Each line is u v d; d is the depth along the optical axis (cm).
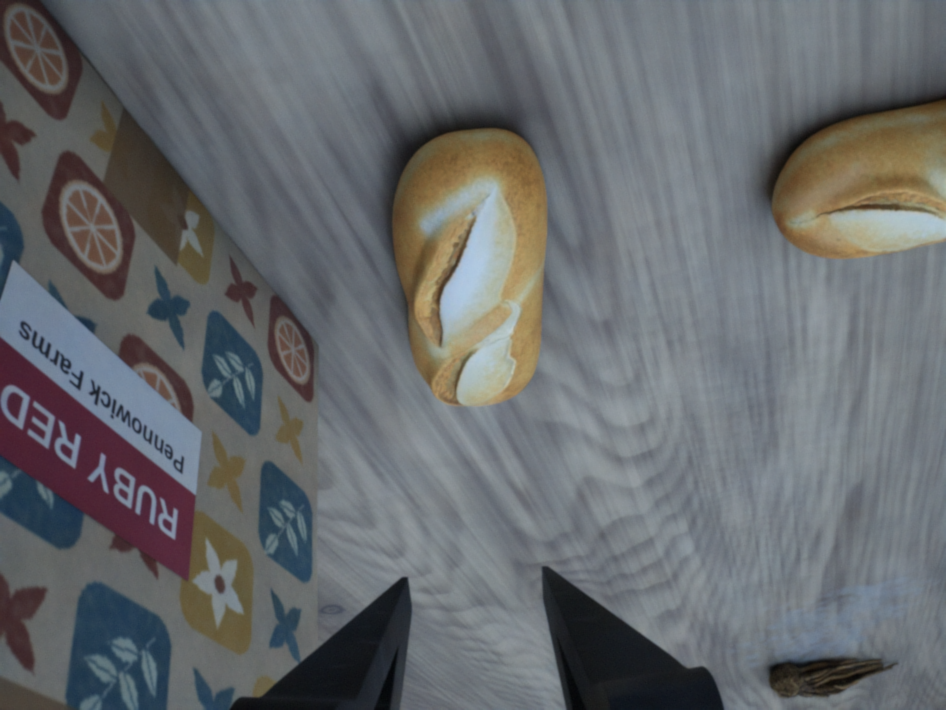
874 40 36.8
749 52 36.9
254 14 33.4
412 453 57.9
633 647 17.5
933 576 86.4
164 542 29.9
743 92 38.5
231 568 33.5
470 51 35.7
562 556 71.9
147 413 31.2
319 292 45.6
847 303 50.6
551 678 95.6
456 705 99.8
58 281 28.5
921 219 38.4
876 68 37.9
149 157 36.6
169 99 35.9
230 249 41.6
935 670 115.3
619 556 73.1
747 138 40.5
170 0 32.5
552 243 44.6
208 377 36.2
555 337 50.3
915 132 37.8
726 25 35.8
